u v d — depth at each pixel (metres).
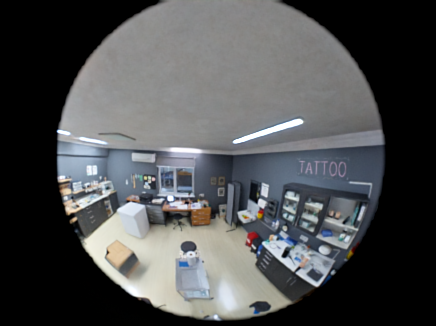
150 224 2.198
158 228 2.146
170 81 0.311
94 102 0.202
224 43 0.157
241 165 3.215
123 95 0.298
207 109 0.601
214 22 0.085
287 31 0.067
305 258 0.439
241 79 0.316
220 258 1.448
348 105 0.175
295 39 0.080
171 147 3.057
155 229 2.053
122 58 0.101
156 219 2.300
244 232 2.447
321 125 0.540
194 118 0.753
